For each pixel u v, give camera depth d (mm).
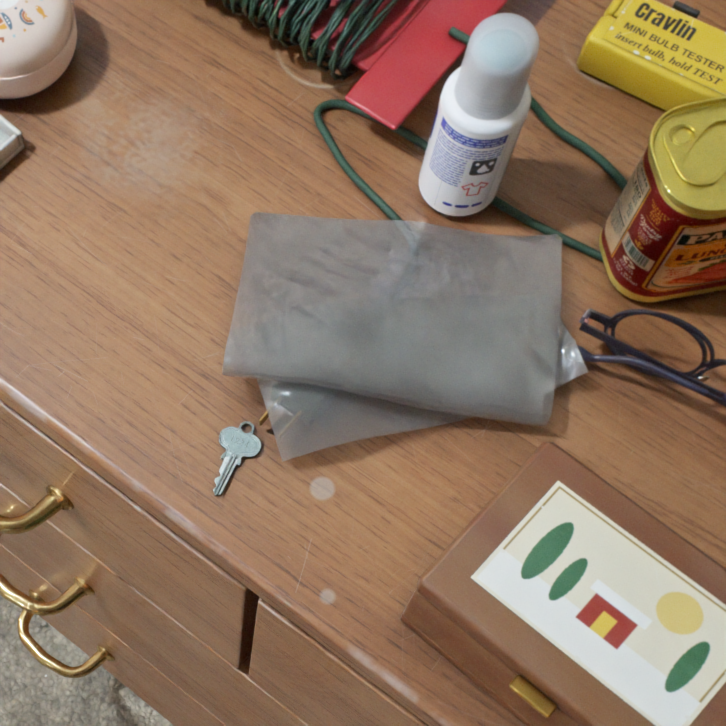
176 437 626
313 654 631
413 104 659
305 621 594
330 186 675
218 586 655
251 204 673
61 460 672
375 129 686
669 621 515
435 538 602
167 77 703
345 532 605
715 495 605
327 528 606
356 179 671
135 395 635
